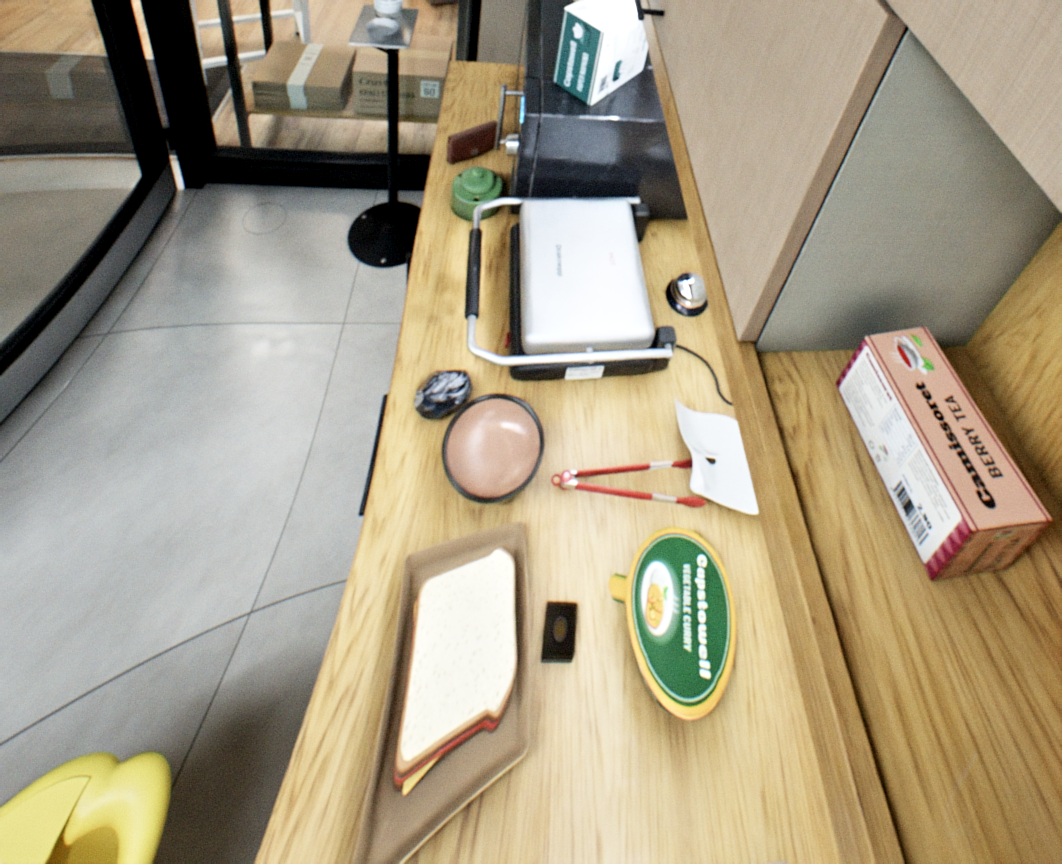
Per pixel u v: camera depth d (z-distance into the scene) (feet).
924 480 1.619
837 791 1.411
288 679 4.823
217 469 5.509
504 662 2.650
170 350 6.148
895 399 1.720
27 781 4.719
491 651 2.662
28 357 5.689
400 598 2.744
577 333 3.464
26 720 4.830
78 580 5.133
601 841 2.574
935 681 1.512
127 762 3.708
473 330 3.435
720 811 2.659
